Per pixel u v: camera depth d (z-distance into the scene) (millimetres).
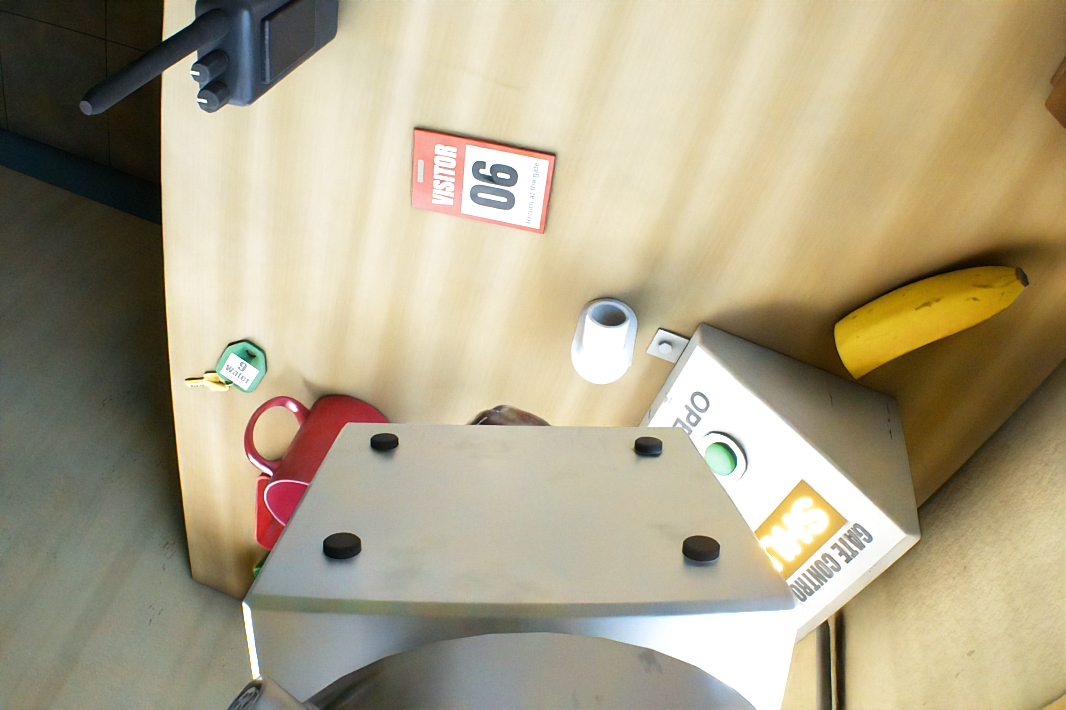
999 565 470
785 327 505
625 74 418
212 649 908
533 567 114
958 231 431
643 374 559
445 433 171
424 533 124
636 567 115
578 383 578
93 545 950
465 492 141
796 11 374
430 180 487
